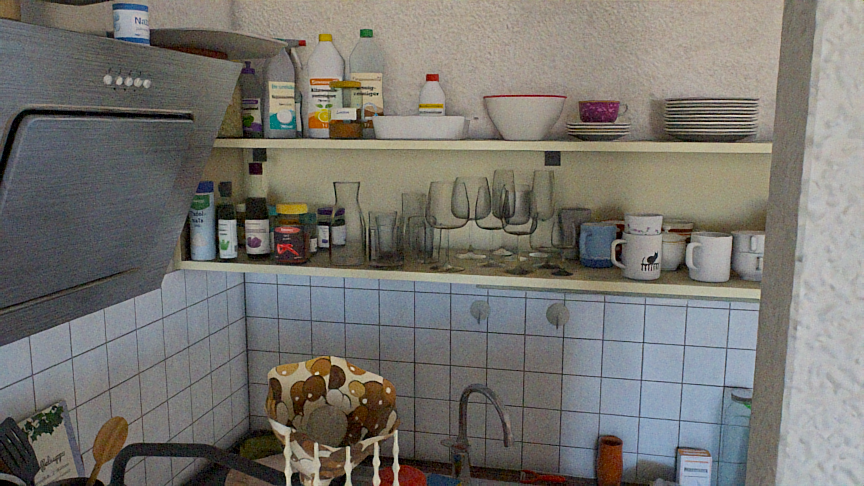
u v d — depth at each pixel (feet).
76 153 3.221
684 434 6.018
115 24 3.536
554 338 6.136
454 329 6.323
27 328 3.569
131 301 5.059
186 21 5.646
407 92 6.113
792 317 1.643
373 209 6.316
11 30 2.627
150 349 5.303
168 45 3.862
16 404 4.069
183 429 5.795
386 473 5.373
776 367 1.749
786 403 1.673
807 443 1.670
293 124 5.756
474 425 6.420
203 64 3.927
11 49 2.667
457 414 6.440
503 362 6.270
